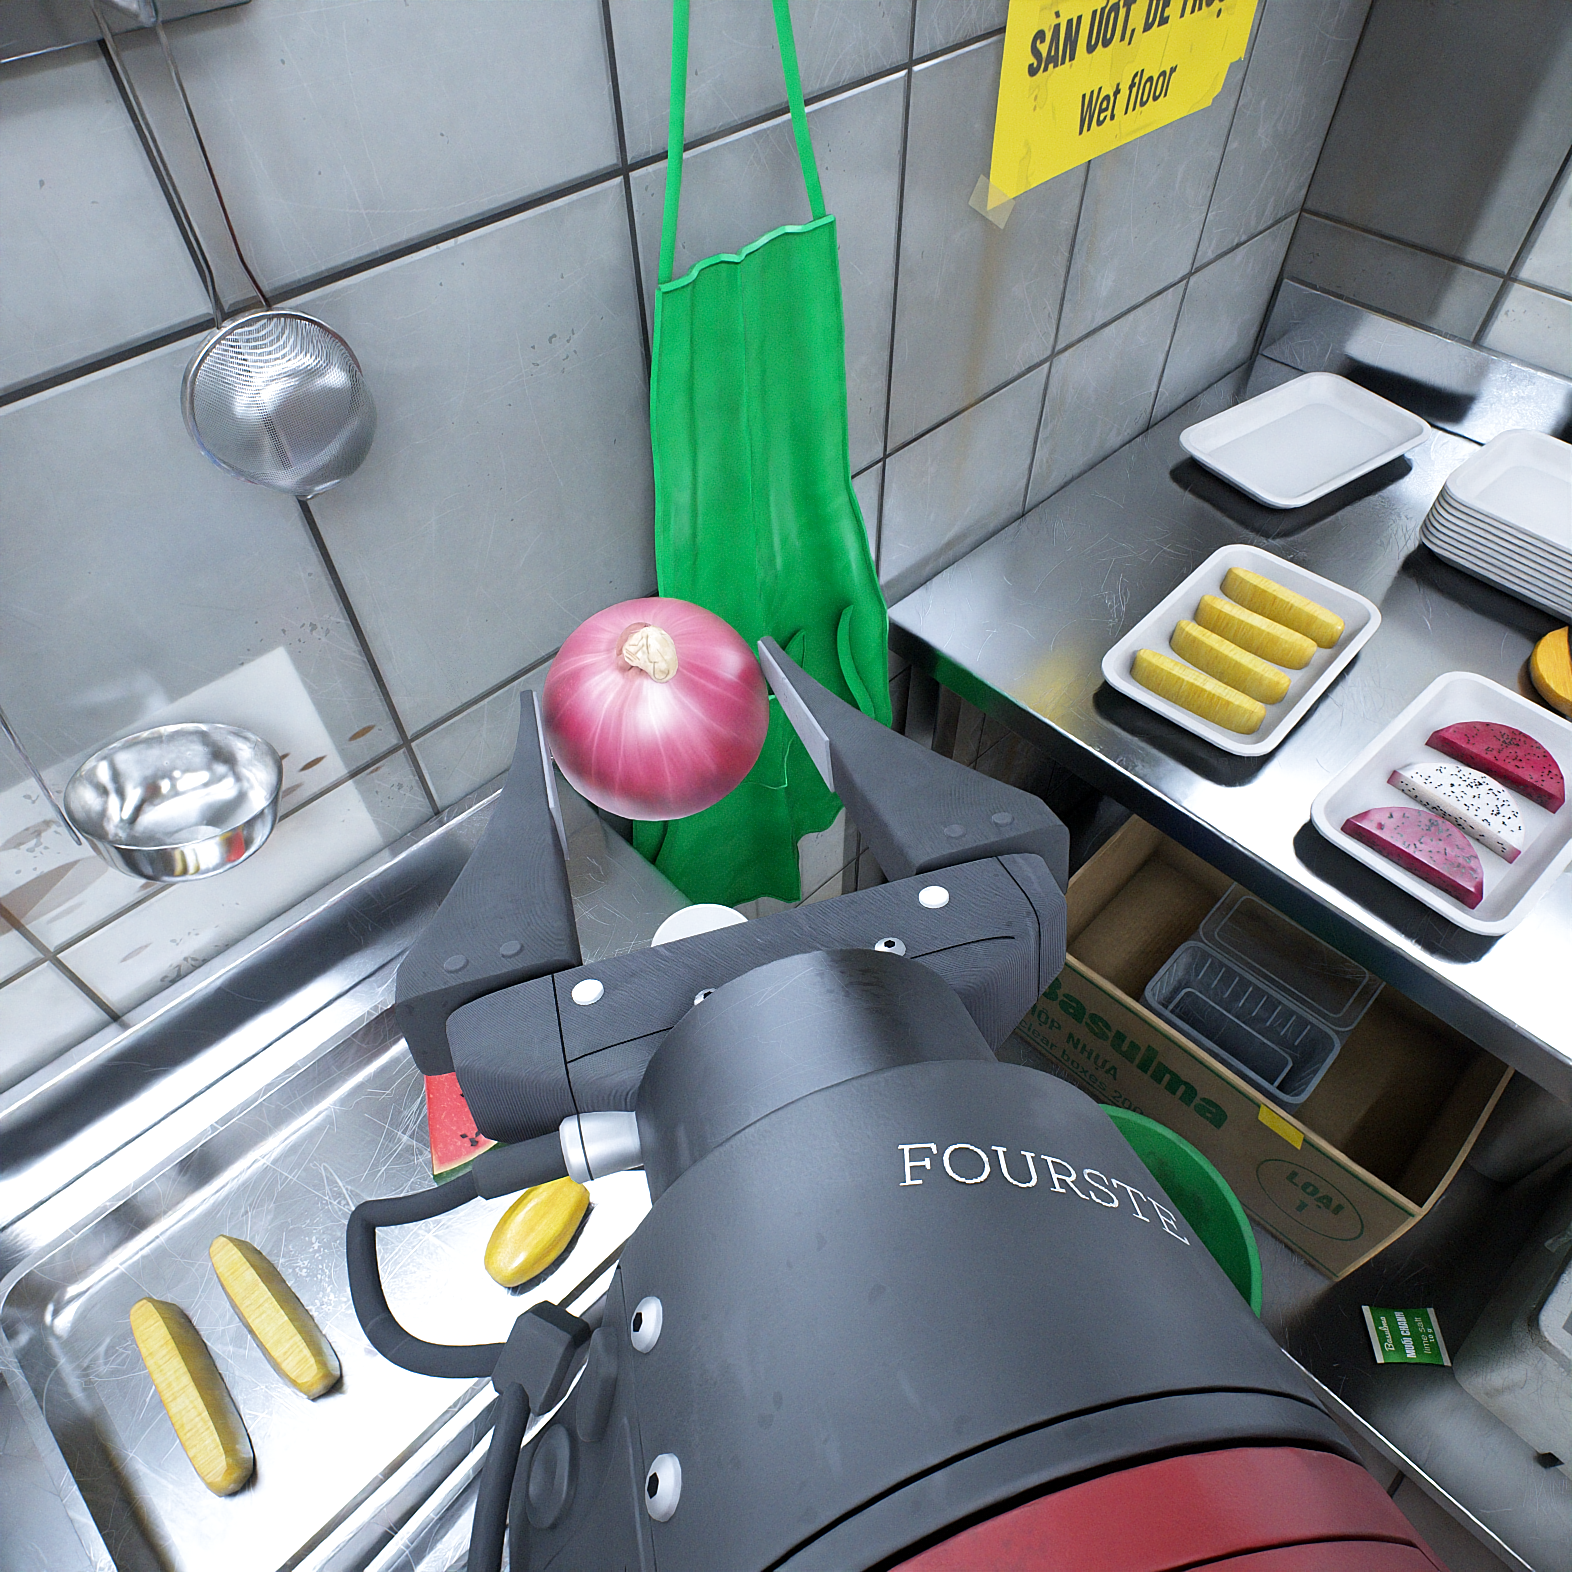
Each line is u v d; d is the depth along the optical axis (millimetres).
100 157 365
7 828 475
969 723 1183
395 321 469
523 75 449
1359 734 796
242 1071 637
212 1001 595
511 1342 155
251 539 479
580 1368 534
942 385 786
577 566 629
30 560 420
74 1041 566
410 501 525
